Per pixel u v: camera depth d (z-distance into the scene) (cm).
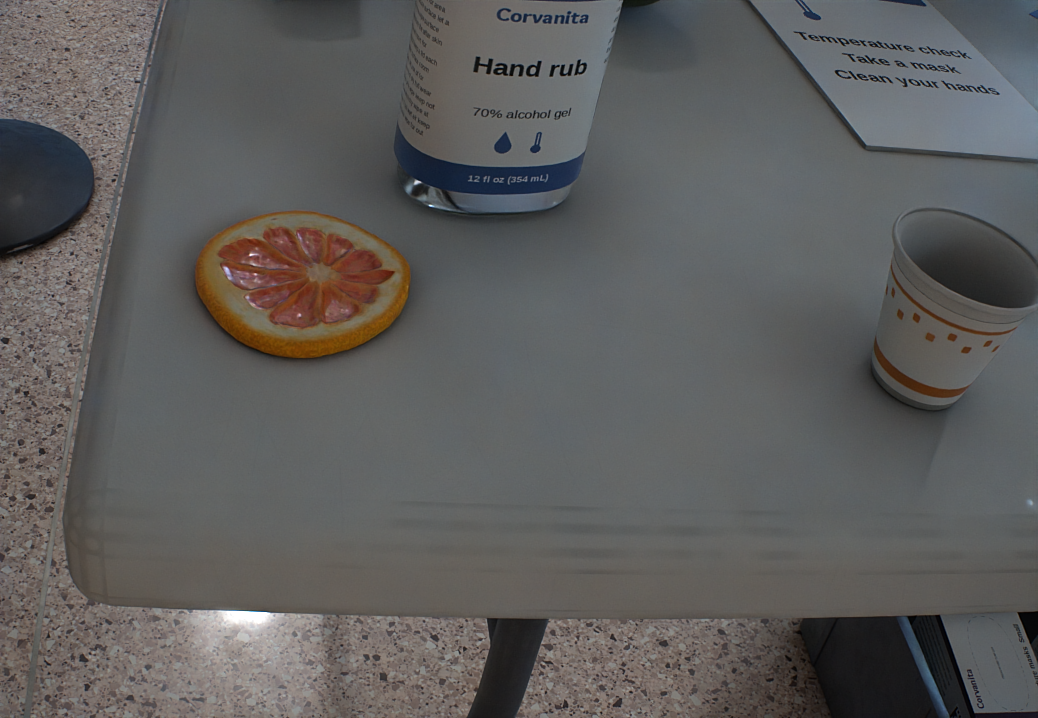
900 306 41.7
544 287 45.0
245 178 46.9
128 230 43.6
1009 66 70.0
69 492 34.9
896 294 41.9
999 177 58.7
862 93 62.0
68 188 164.3
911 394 43.3
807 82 62.1
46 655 113.4
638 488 38.3
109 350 38.8
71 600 118.8
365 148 49.9
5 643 113.4
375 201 47.2
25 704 108.9
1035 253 53.8
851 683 120.1
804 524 38.6
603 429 40.0
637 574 37.6
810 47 65.0
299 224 44.3
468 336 42.3
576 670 124.2
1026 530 40.2
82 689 111.5
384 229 46.0
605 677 124.1
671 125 55.8
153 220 44.0
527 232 47.4
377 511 35.9
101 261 158.1
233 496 35.2
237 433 37.0
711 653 128.7
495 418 39.5
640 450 39.6
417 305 43.0
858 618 118.8
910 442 42.3
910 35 69.4
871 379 44.5
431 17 42.4
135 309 40.3
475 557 36.3
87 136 179.0
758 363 44.0
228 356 39.4
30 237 156.5
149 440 36.1
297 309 41.1
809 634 130.0
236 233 43.3
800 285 48.2
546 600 37.9
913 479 40.9
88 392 37.9
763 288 47.5
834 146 57.4
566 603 38.1
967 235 43.7
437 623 125.5
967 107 63.5
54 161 166.7
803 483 39.8
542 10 41.7
